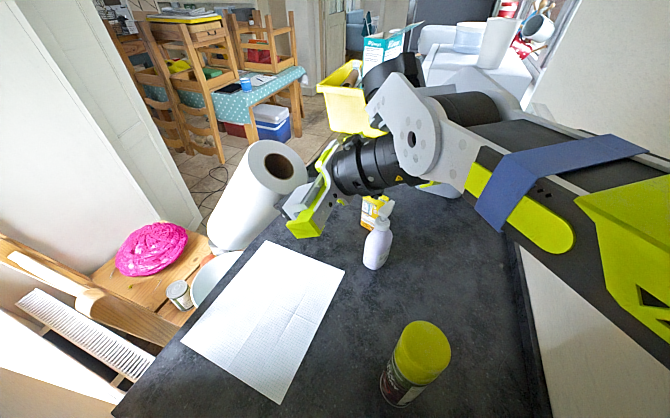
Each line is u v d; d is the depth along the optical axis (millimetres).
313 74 3986
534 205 103
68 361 589
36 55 803
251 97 1956
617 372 292
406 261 603
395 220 706
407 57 220
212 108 2036
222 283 562
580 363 345
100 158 1033
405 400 362
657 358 76
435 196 784
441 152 159
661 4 371
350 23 5436
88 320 739
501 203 117
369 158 250
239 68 2447
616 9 474
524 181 105
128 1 4554
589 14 567
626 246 77
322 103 3868
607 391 298
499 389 413
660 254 70
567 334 382
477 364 440
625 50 421
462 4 2156
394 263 599
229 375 430
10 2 731
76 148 954
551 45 1050
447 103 159
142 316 447
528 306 487
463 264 595
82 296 373
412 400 380
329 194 270
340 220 708
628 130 370
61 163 924
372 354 453
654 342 76
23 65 783
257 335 479
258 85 2104
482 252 621
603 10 516
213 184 2335
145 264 1016
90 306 364
